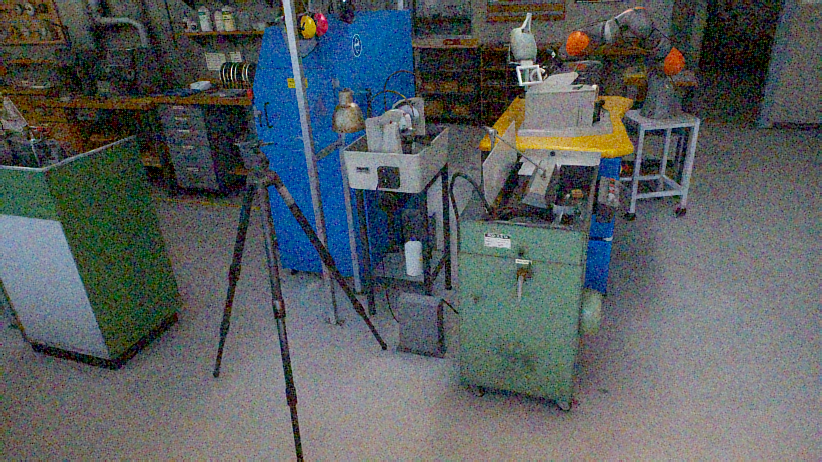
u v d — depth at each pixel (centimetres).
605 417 235.2
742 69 875.0
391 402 250.4
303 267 351.9
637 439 223.7
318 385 263.4
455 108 663.4
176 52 504.6
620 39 560.2
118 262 273.8
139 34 509.4
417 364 273.2
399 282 298.3
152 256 294.2
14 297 283.4
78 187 249.0
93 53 507.4
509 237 206.5
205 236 422.2
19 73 580.7
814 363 258.1
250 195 214.9
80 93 523.2
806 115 573.3
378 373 268.8
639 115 391.8
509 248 208.5
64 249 252.5
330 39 279.2
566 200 252.4
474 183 198.2
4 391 272.2
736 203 422.6
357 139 281.2
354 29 279.6
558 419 235.7
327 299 301.4
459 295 225.5
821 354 263.4
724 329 284.7
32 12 532.5
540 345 223.0
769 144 542.1
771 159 504.3
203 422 245.7
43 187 236.8
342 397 255.1
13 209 250.2
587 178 258.6
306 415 246.1
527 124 299.7
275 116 307.9
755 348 270.0
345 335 298.2
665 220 403.0
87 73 507.3
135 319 287.5
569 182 262.3
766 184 452.7
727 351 269.1
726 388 246.7
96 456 231.4
